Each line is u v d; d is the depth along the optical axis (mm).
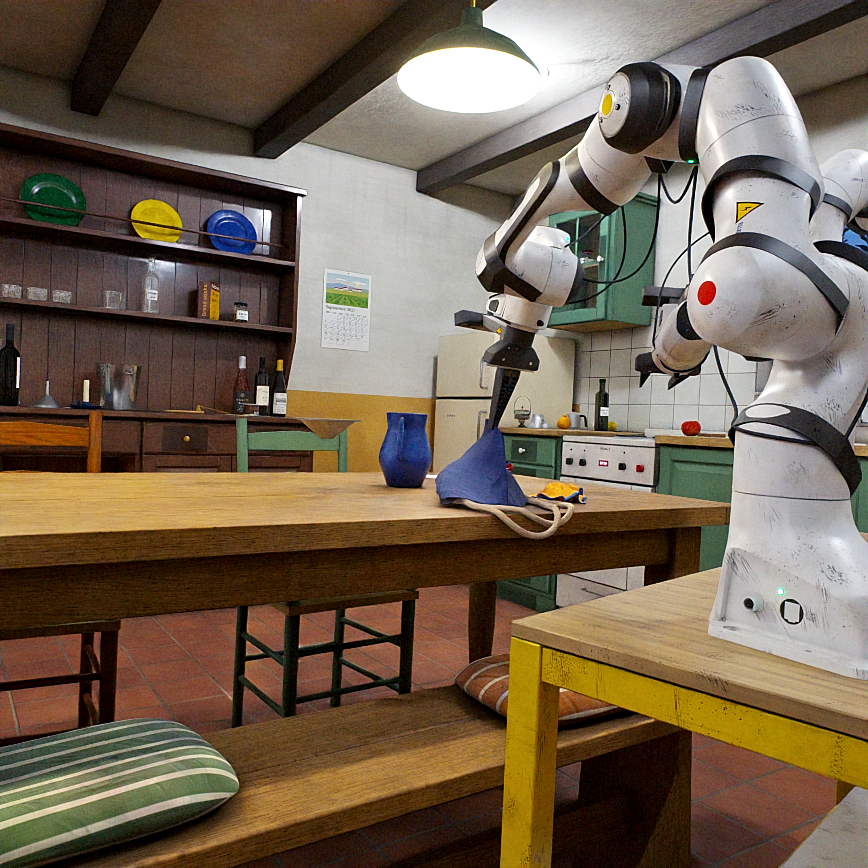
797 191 751
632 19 2735
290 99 3565
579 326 4087
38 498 1265
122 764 869
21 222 3215
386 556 1283
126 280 3630
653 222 3921
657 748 1360
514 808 762
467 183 4706
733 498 787
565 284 1261
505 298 1399
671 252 3860
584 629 748
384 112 3668
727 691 614
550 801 768
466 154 4090
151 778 842
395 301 4481
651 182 3981
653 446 3153
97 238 3437
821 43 2842
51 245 3450
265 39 3002
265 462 3590
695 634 748
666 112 867
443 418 4427
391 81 3327
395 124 3812
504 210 4894
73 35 3040
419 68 1836
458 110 1953
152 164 3489
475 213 4770
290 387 4143
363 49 2944
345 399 4328
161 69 3310
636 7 2656
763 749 595
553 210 1142
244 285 3946
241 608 2178
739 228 750
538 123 3597
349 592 1248
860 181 1275
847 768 554
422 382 4608
